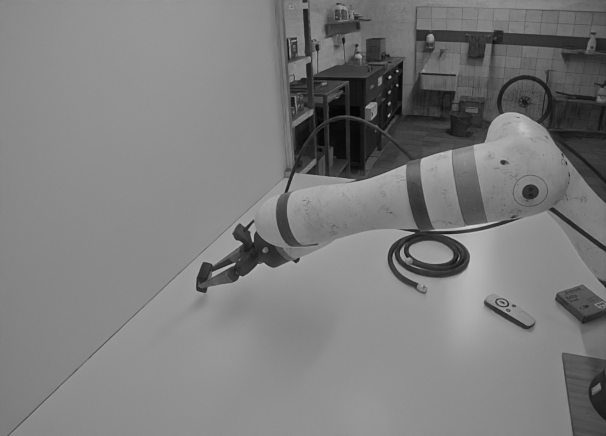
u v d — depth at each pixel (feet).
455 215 1.942
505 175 1.770
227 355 3.018
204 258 4.240
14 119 2.219
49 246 2.591
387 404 2.534
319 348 3.031
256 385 2.751
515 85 16.253
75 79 2.580
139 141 3.266
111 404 2.622
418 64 17.543
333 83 10.761
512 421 2.302
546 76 15.306
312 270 3.937
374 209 2.150
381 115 13.886
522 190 1.746
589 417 2.199
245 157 4.930
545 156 1.705
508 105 16.764
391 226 2.183
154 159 3.469
